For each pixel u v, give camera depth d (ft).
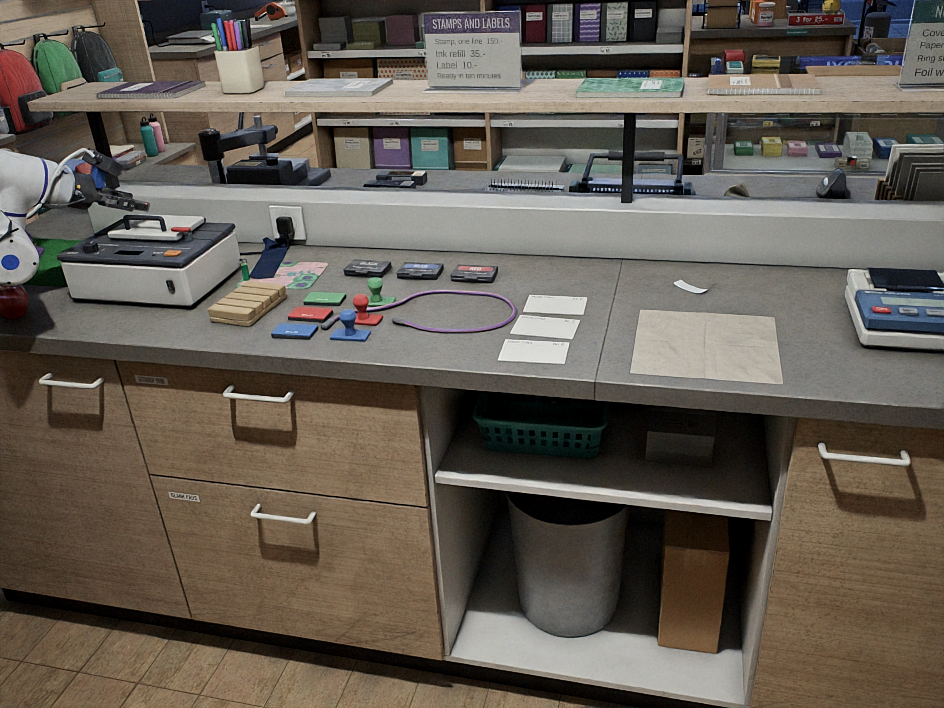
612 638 6.219
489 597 6.652
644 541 7.131
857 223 5.535
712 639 5.971
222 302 5.525
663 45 10.856
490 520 7.278
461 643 6.254
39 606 7.363
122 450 5.852
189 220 6.024
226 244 6.024
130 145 16.458
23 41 14.433
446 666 6.420
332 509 5.627
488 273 5.847
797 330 4.955
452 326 5.247
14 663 6.807
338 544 5.777
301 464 5.496
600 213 5.934
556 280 5.793
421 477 5.295
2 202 5.278
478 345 5.002
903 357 4.610
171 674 6.619
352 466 5.394
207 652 6.797
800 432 4.482
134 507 6.115
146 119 16.902
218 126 17.915
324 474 5.489
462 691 6.327
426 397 5.092
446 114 12.275
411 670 6.525
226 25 6.018
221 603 6.409
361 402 5.120
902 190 6.315
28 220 12.868
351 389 5.090
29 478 6.248
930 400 4.218
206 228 6.050
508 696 6.265
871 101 4.986
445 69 5.916
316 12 12.288
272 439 5.452
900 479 4.471
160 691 6.478
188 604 6.544
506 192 6.392
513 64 5.758
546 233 6.109
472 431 5.821
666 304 5.362
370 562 5.786
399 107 5.716
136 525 6.208
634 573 6.802
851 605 4.954
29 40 14.561
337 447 5.347
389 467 5.320
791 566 4.923
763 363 4.625
